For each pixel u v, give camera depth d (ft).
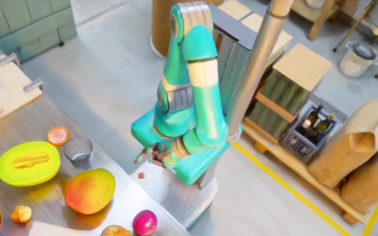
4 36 6.800
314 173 6.429
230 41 2.969
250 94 2.904
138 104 7.425
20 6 6.644
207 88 2.223
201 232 5.925
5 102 3.617
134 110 7.311
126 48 8.435
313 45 9.647
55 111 3.703
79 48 8.204
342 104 8.366
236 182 6.620
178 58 2.486
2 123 3.514
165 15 7.279
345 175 6.117
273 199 6.513
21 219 2.861
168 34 7.673
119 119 7.113
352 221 6.316
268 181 6.737
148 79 7.911
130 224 3.083
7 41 6.874
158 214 3.179
